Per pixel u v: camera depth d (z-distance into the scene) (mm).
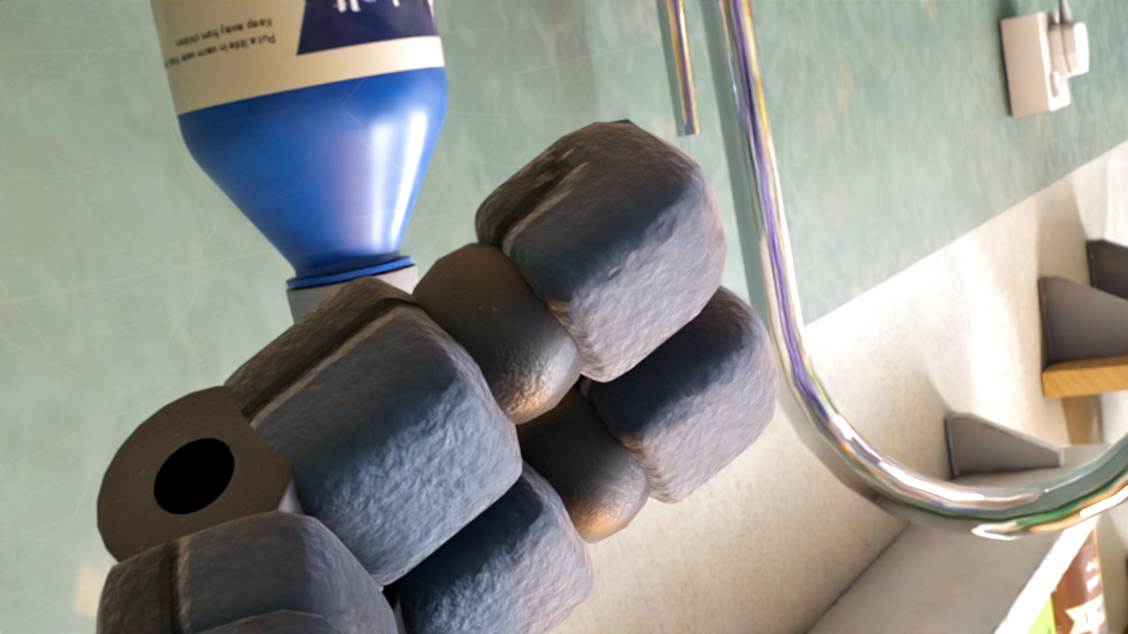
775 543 965
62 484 490
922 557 1095
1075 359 1586
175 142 543
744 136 769
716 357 142
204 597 117
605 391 143
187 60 412
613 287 128
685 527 860
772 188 775
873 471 783
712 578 885
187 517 123
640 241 127
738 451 150
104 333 509
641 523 817
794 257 1025
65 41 504
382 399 123
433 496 128
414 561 132
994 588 1006
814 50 1084
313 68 403
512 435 132
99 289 509
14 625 470
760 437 957
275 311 582
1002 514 759
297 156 411
